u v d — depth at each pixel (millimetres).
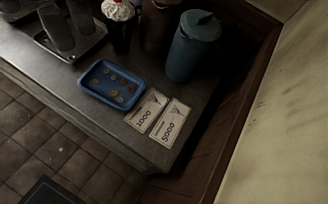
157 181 804
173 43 472
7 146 1075
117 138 465
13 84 1243
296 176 147
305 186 134
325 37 240
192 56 453
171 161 468
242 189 202
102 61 538
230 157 276
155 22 481
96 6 656
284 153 176
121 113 496
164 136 493
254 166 208
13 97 1206
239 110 321
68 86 497
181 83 586
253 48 579
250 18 497
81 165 1115
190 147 599
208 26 414
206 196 244
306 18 350
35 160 1074
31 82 818
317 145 147
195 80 604
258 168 199
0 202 956
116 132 470
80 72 524
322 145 142
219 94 721
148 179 1098
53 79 497
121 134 471
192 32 401
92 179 1095
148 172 775
